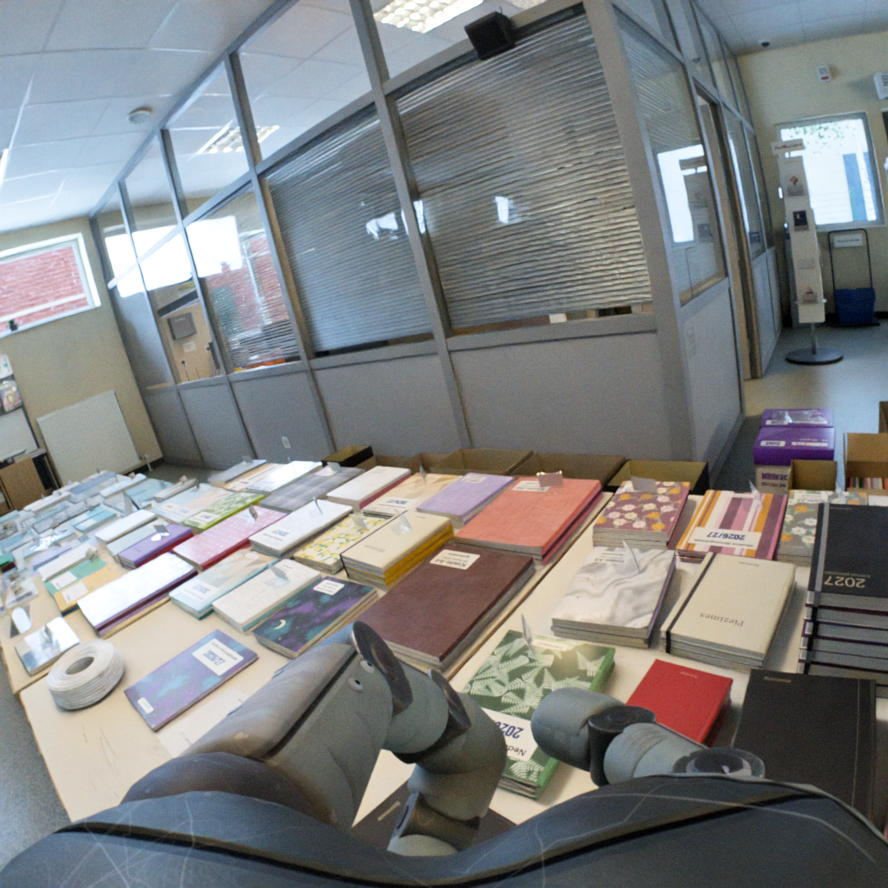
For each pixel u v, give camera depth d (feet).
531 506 3.829
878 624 1.538
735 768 0.263
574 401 7.195
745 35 11.843
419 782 0.376
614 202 5.868
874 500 2.676
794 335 14.770
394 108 7.097
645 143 5.248
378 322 9.065
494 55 5.637
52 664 3.211
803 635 1.748
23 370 14.335
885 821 1.140
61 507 9.652
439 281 7.977
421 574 3.349
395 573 3.439
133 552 4.660
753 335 11.364
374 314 9.057
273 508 5.214
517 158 6.351
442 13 9.330
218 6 6.855
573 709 0.416
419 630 2.789
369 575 3.483
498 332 7.471
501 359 7.665
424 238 7.694
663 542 3.055
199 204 18.832
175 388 15.237
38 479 12.693
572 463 7.427
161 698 2.677
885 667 1.567
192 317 18.732
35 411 14.719
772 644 2.069
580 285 6.603
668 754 0.308
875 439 5.447
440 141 6.889
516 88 5.923
